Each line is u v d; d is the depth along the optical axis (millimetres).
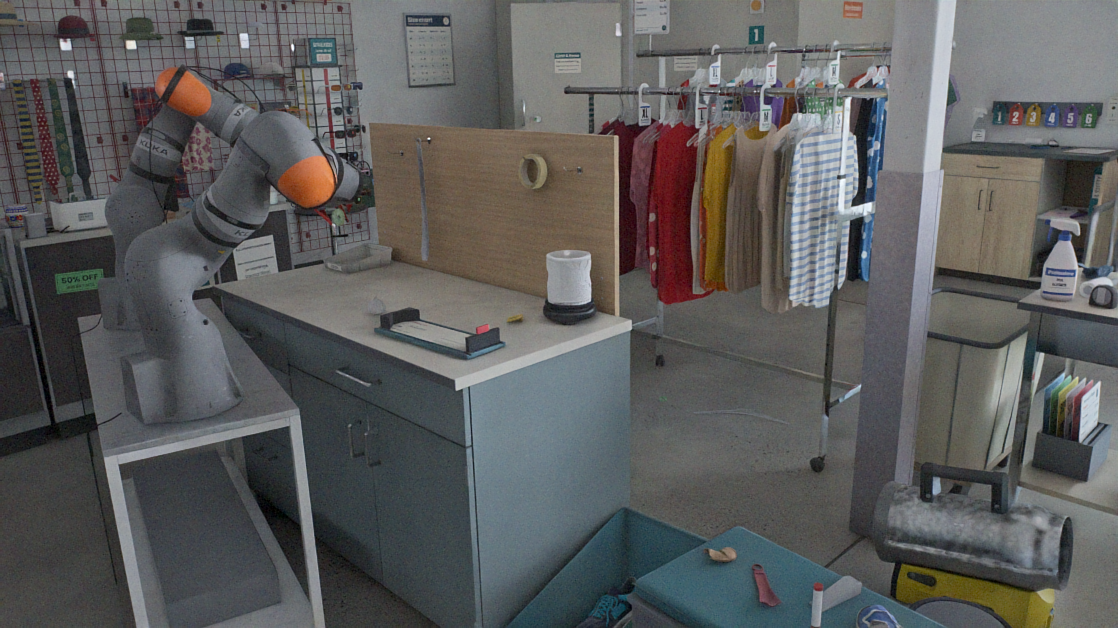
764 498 3123
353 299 2655
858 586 1782
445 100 7298
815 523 2946
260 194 1884
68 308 3660
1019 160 5596
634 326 4265
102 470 3473
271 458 2844
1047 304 2627
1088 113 5699
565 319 2332
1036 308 2636
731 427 3732
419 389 2125
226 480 2817
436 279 2876
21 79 5099
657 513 3039
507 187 2634
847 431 3661
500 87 7652
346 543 2615
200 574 2292
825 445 3286
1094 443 2812
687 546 2361
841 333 4955
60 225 3606
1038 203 5605
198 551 2403
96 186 5471
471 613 2176
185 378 1991
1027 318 3191
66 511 3151
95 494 3275
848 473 3293
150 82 5614
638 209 3694
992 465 3019
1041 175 5556
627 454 2482
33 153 5080
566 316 2328
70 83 5147
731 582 1846
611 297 2415
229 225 1875
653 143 3444
